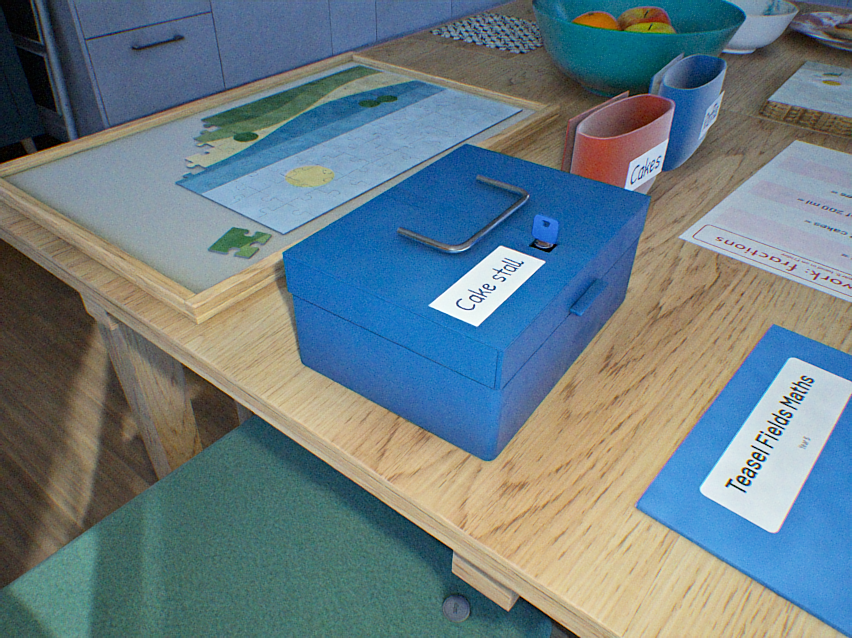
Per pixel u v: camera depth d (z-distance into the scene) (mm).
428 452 384
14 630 574
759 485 363
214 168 658
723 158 713
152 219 581
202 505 679
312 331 413
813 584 316
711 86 653
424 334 352
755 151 728
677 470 370
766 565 324
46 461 1331
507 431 377
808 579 319
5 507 1243
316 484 701
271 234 559
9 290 1794
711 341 467
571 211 434
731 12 844
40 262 568
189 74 2482
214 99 794
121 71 2276
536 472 373
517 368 350
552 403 416
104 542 644
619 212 433
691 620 306
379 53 1001
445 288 363
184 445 890
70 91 2337
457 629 579
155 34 2320
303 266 385
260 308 492
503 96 819
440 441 391
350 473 391
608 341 466
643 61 765
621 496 361
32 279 1836
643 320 485
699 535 337
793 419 402
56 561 627
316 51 2921
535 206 439
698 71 731
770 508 351
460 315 343
